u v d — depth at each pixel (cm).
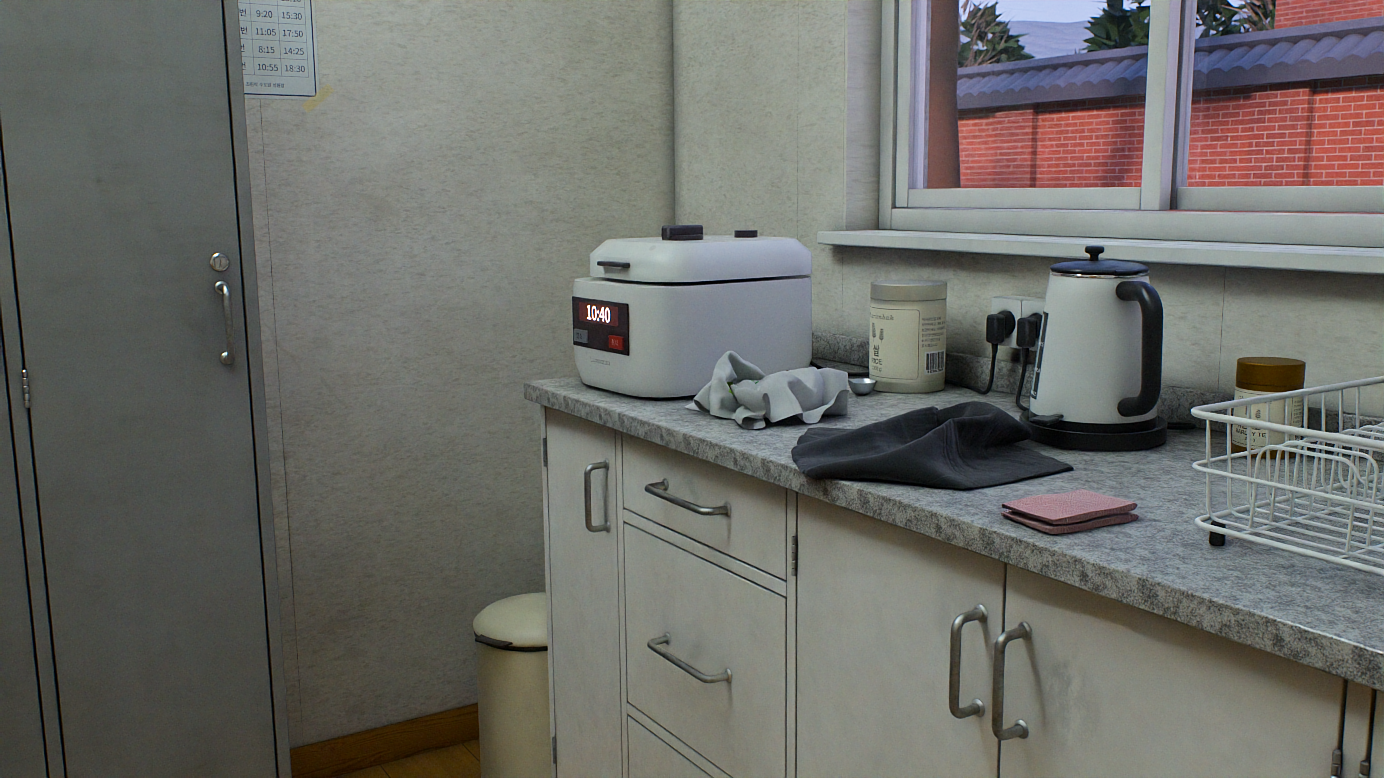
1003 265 190.3
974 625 121.3
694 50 259.7
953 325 201.0
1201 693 99.4
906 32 216.5
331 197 231.7
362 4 230.0
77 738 166.7
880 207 225.7
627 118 263.2
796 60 230.0
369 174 235.0
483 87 244.9
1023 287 187.3
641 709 184.8
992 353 185.1
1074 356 147.9
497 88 246.5
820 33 223.2
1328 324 146.6
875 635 134.9
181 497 169.8
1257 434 142.1
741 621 158.2
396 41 234.3
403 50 235.3
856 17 217.4
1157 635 102.6
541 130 252.9
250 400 174.0
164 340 165.8
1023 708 116.7
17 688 161.9
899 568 130.3
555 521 205.1
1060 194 190.6
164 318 165.5
